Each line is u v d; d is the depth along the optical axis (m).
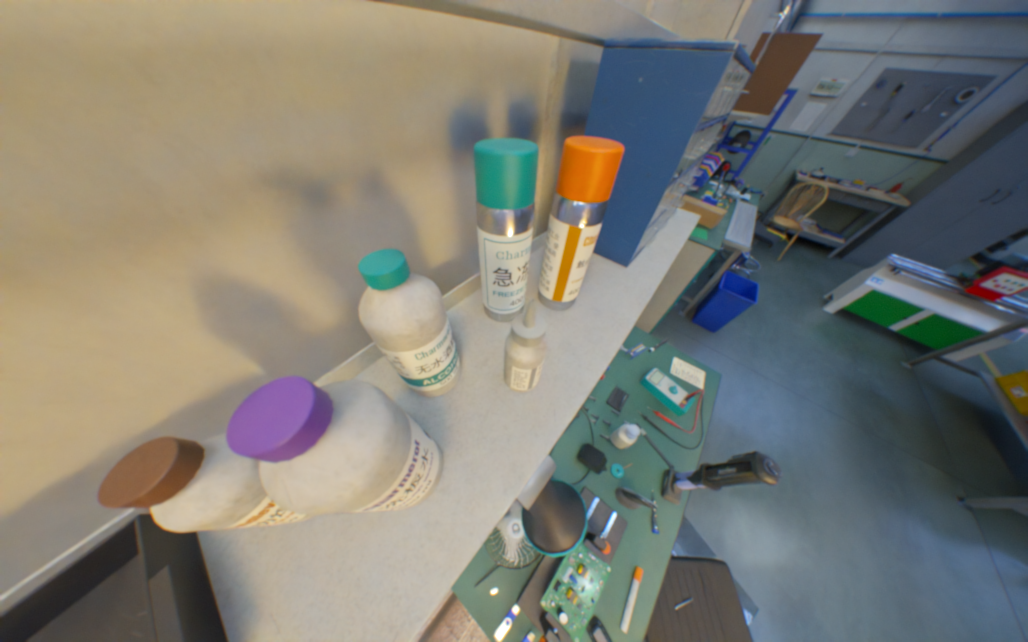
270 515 0.149
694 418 0.816
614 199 0.385
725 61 0.223
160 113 0.128
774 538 1.142
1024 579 1.011
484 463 0.228
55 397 0.149
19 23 0.089
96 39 0.103
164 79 0.123
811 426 1.534
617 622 0.497
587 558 0.505
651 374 0.877
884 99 2.378
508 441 0.242
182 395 0.209
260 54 0.144
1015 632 0.901
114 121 0.118
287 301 0.242
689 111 0.263
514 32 0.264
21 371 0.133
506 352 0.228
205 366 0.212
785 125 2.976
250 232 0.190
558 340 0.329
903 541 1.120
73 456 0.170
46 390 0.145
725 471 0.492
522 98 0.328
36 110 0.101
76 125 0.110
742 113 1.240
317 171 0.204
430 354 0.206
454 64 0.238
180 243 0.162
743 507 1.234
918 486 1.288
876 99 2.411
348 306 0.303
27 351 0.132
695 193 2.265
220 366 0.222
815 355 1.949
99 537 0.157
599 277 0.425
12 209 0.108
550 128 0.392
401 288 0.167
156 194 0.142
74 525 0.189
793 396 1.685
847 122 2.627
